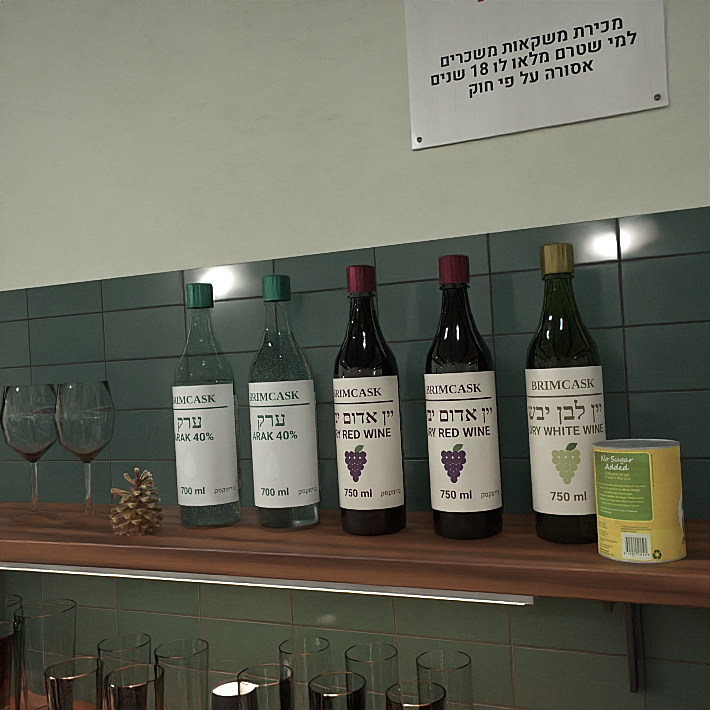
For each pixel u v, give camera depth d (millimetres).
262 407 915
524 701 958
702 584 656
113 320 1201
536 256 944
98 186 1209
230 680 988
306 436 921
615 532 713
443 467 832
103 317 1209
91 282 1217
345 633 1052
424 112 994
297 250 1073
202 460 953
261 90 1093
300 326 1073
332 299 1053
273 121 1086
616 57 902
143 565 886
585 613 927
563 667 938
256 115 1096
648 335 895
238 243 1111
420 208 1002
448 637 995
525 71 943
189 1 1138
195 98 1136
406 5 1002
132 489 982
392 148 1016
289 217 1078
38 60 1253
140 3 1172
